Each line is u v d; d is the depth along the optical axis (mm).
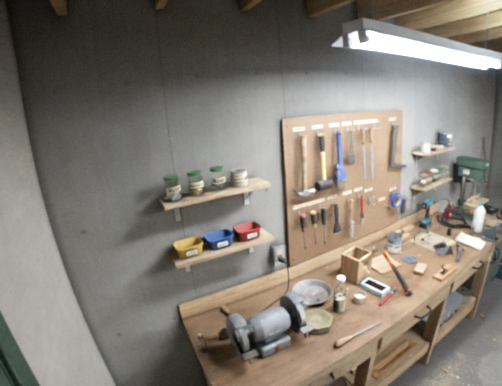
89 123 1065
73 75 994
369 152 1762
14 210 718
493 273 2397
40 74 934
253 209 1493
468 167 2183
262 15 1285
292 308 1192
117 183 1167
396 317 1246
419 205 2227
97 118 1076
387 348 1709
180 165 1276
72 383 776
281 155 1500
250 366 1091
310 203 1623
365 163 1690
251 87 1345
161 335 1408
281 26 1342
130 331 1325
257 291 1598
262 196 1501
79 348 974
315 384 1091
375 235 1980
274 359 1117
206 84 1247
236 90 1316
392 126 1820
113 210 1182
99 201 1147
